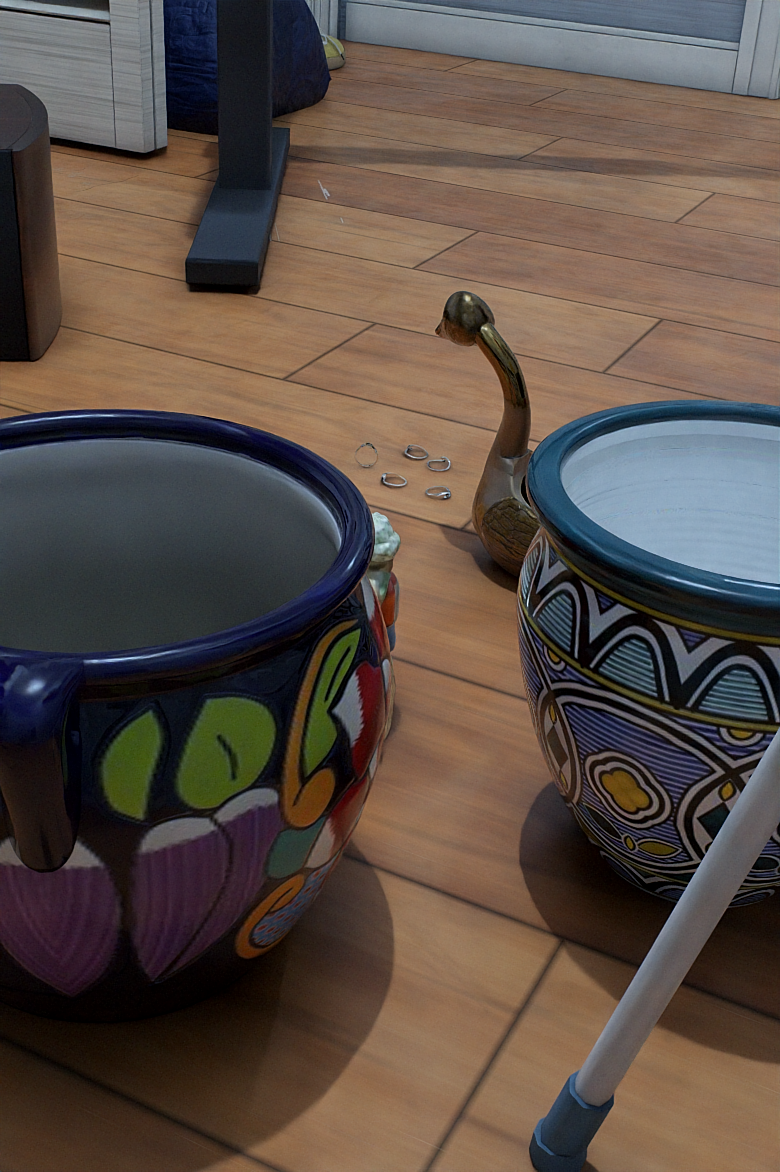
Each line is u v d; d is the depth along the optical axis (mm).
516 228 1884
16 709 520
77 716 559
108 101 2075
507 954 735
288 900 646
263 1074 661
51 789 537
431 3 2954
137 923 598
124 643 821
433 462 1244
